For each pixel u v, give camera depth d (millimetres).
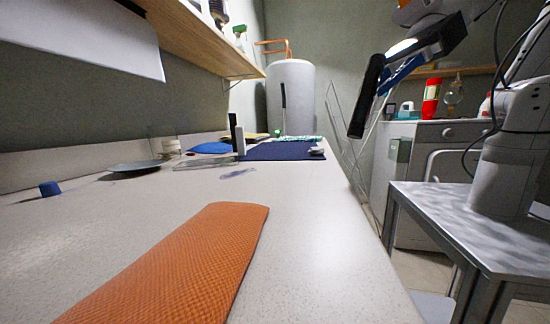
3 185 279
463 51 1472
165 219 186
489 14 1377
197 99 780
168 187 285
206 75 841
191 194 251
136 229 169
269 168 378
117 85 466
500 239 343
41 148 339
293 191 247
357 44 1614
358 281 105
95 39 287
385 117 1733
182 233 146
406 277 1051
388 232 711
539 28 346
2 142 296
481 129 961
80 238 159
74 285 111
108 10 302
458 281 699
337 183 271
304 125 1441
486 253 310
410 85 1616
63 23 251
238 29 901
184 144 662
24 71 318
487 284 282
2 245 153
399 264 1147
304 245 138
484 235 356
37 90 333
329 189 249
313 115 1512
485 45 1432
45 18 234
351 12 1557
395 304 91
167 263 114
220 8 596
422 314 638
